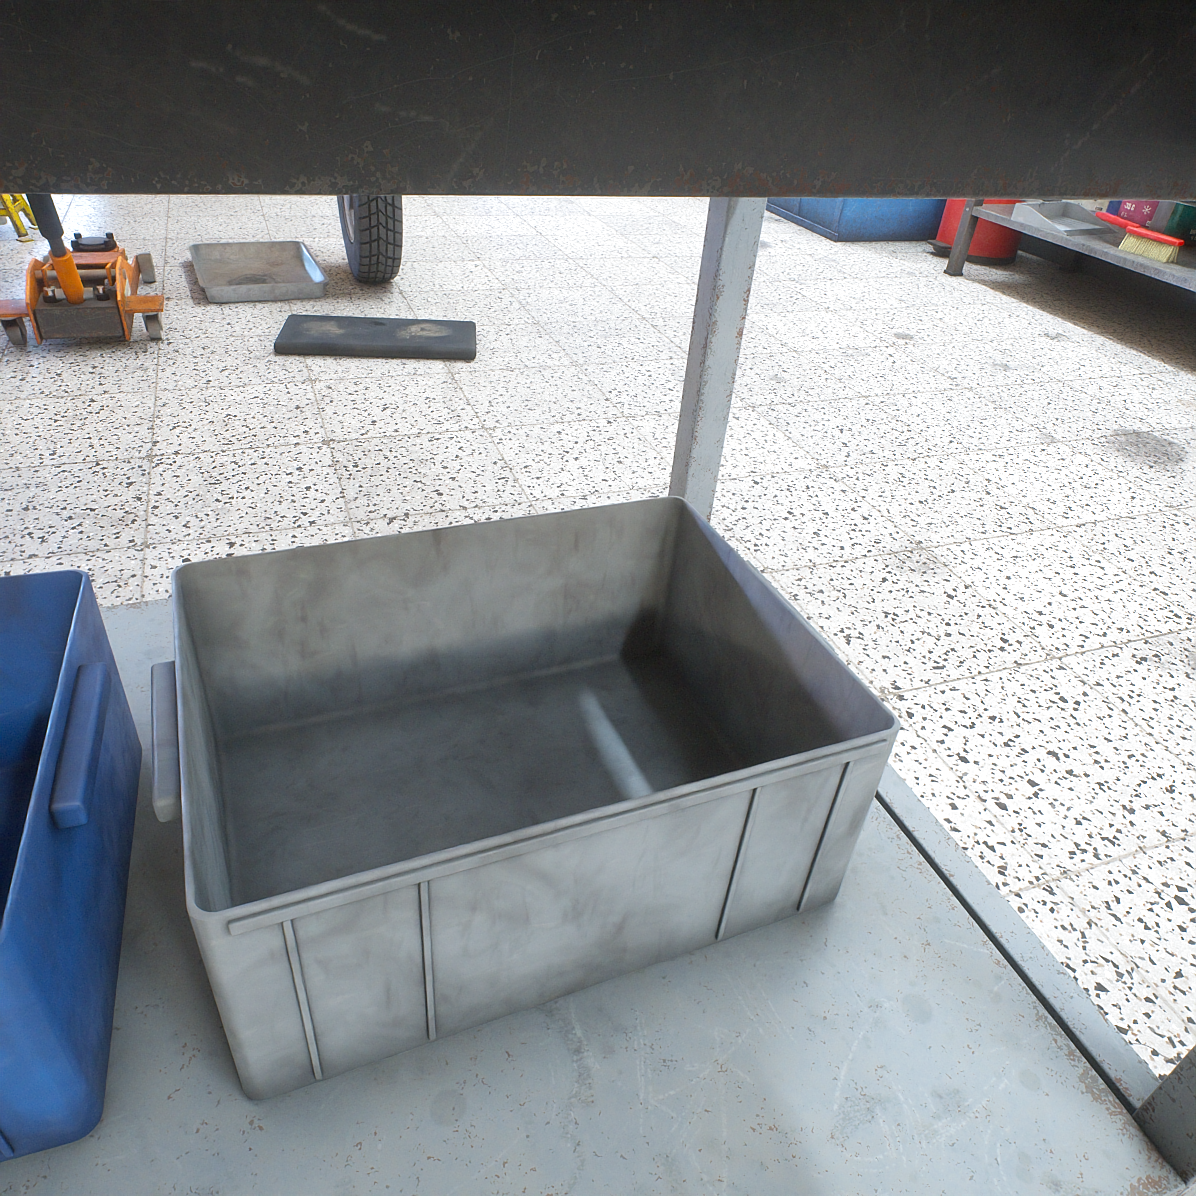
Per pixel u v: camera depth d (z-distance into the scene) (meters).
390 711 0.739
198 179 0.222
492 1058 0.515
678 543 0.759
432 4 0.219
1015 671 1.214
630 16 0.236
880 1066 0.529
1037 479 1.729
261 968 0.419
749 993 0.561
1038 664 1.232
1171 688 1.210
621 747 0.725
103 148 0.212
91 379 1.775
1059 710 1.153
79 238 2.196
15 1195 0.442
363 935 0.435
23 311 1.820
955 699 1.155
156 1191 0.448
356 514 1.422
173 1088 0.489
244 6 0.206
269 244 2.553
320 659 0.693
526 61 0.233
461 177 0.244
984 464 1.767
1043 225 2.658
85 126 0.208
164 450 1.551
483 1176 0.465
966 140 0.293
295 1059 0.471
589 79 0.241
